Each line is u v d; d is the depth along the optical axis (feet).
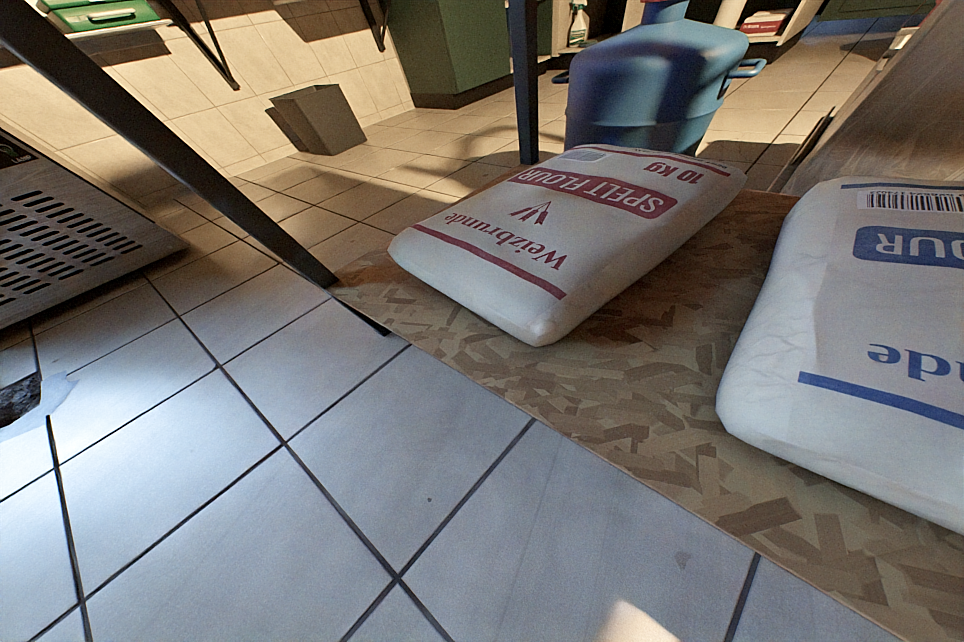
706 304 1.121
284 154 5.260
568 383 0.977
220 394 1.915
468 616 1.087
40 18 0.617
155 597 1.245
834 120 1.986
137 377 2.112
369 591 1.169
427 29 4.883
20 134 2.676
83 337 2.507
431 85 5.753
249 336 2.249
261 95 4.617
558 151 3.862
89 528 1.464
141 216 2.755
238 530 1.374
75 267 2.639
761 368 0.706
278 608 1.170
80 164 3.774
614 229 1.060
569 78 2.087
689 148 2.168
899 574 0.602
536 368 1.030
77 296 2.967
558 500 1.291
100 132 3.743
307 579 1.220
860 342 0.667
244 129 4.697
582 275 0.944
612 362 1.008
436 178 3.783
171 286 2.867
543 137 4.272
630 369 0.982
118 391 2.047
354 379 1.859
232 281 2.788
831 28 6.469
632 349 1.031
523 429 1.522
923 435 0.533
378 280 1.481
